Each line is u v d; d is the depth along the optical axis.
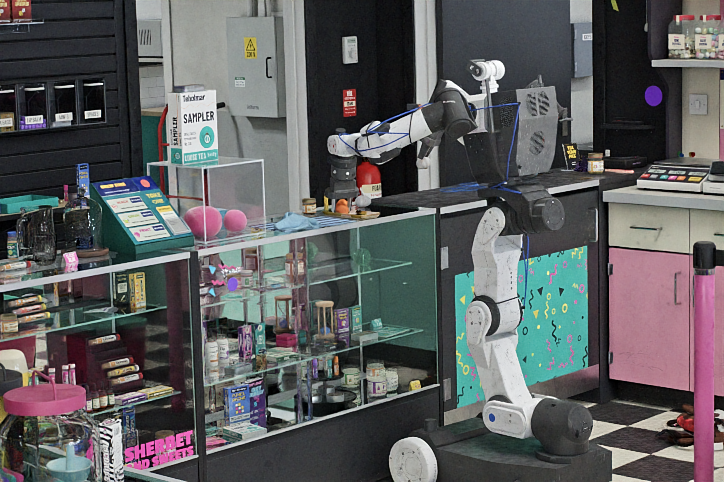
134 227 5.570
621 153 7.827
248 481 5.811
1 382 2.895
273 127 9.280
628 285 7.217
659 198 7.017
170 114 5.758
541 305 6.966
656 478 6.239
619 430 6.907
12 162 7.101
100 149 7.437
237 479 5.772
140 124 7.599
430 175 8.695
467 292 6.604
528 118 5.811
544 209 5.816
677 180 7.085
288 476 5.953
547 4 9.195
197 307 5.570
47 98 7.020
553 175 7.376
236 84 9.262
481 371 6.115
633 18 7.693
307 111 8.385
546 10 9.193
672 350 7.114
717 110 7.455
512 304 6.063
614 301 7.275
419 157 6.299
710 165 7.093
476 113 5.850
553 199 5.849
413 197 6.762
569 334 7.127
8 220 7.040
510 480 5.867
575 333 7.158
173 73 9.753
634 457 6.517
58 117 7.066
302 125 8.411
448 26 8.646
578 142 9.878
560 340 7.083
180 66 9.707
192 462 5.609
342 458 6.152
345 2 8.527
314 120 8.411
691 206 6.922
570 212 7.064
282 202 9.308
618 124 7.699
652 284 7.138
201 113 5.803
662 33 7.404
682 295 7.048
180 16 9.654
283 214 6.361
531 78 9.152
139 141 7.602
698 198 6.896
